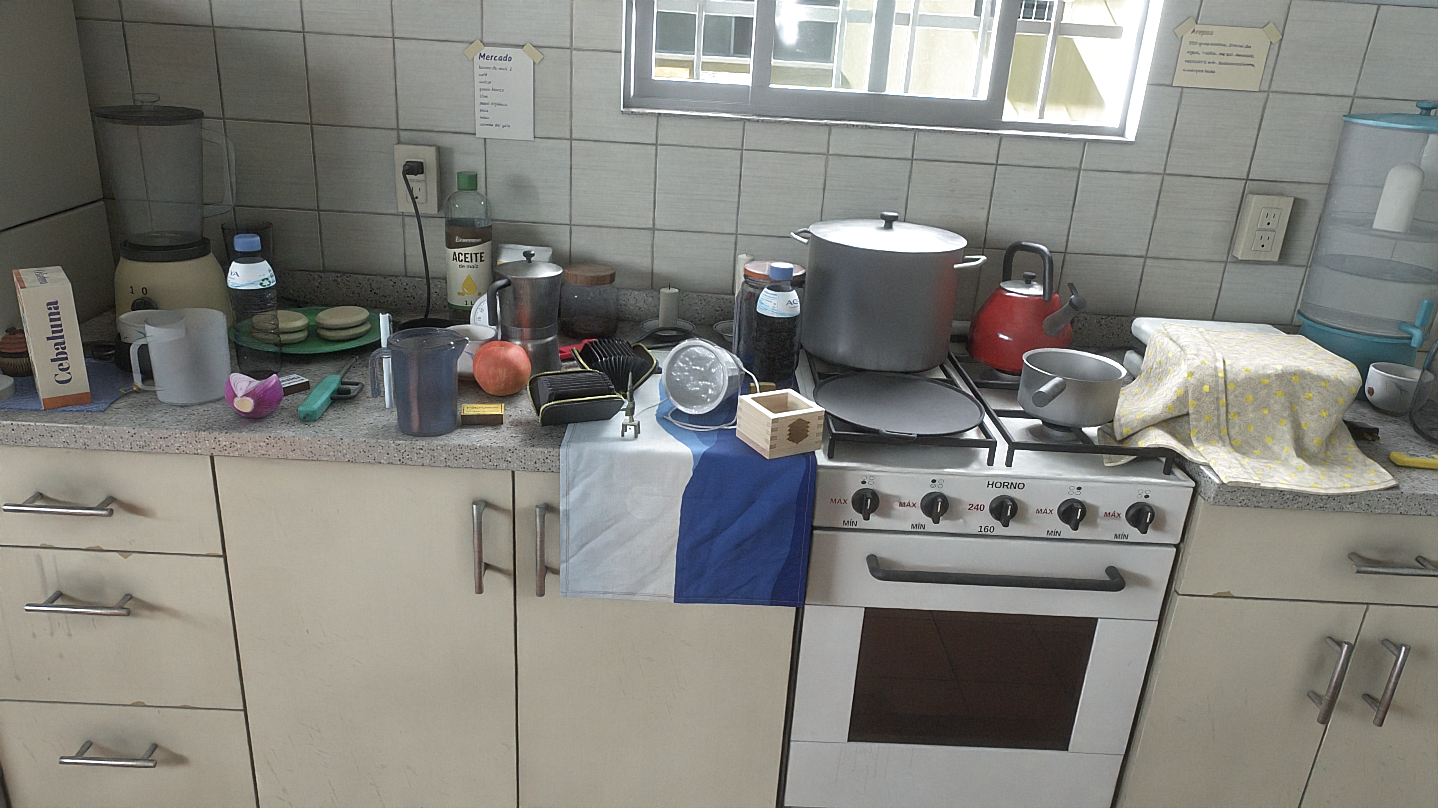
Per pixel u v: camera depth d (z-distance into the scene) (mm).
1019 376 1711
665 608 1426
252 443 1302
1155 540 1402
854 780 1550
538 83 1719
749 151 1763
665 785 1540
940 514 1354
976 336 1698
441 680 1467
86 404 1348
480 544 1339
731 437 1375
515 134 1747
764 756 1521
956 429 1399
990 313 1681
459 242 1697
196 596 1413
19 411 1320
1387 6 1685
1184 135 1759
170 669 1457
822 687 1487
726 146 1760
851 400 1481
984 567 1416
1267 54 1711
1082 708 1504
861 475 1363
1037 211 1805
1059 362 1548
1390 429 1559
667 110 1765
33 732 1495
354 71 1710
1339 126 1755
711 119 1743
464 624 1433
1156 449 1389
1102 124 1859
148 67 1706
